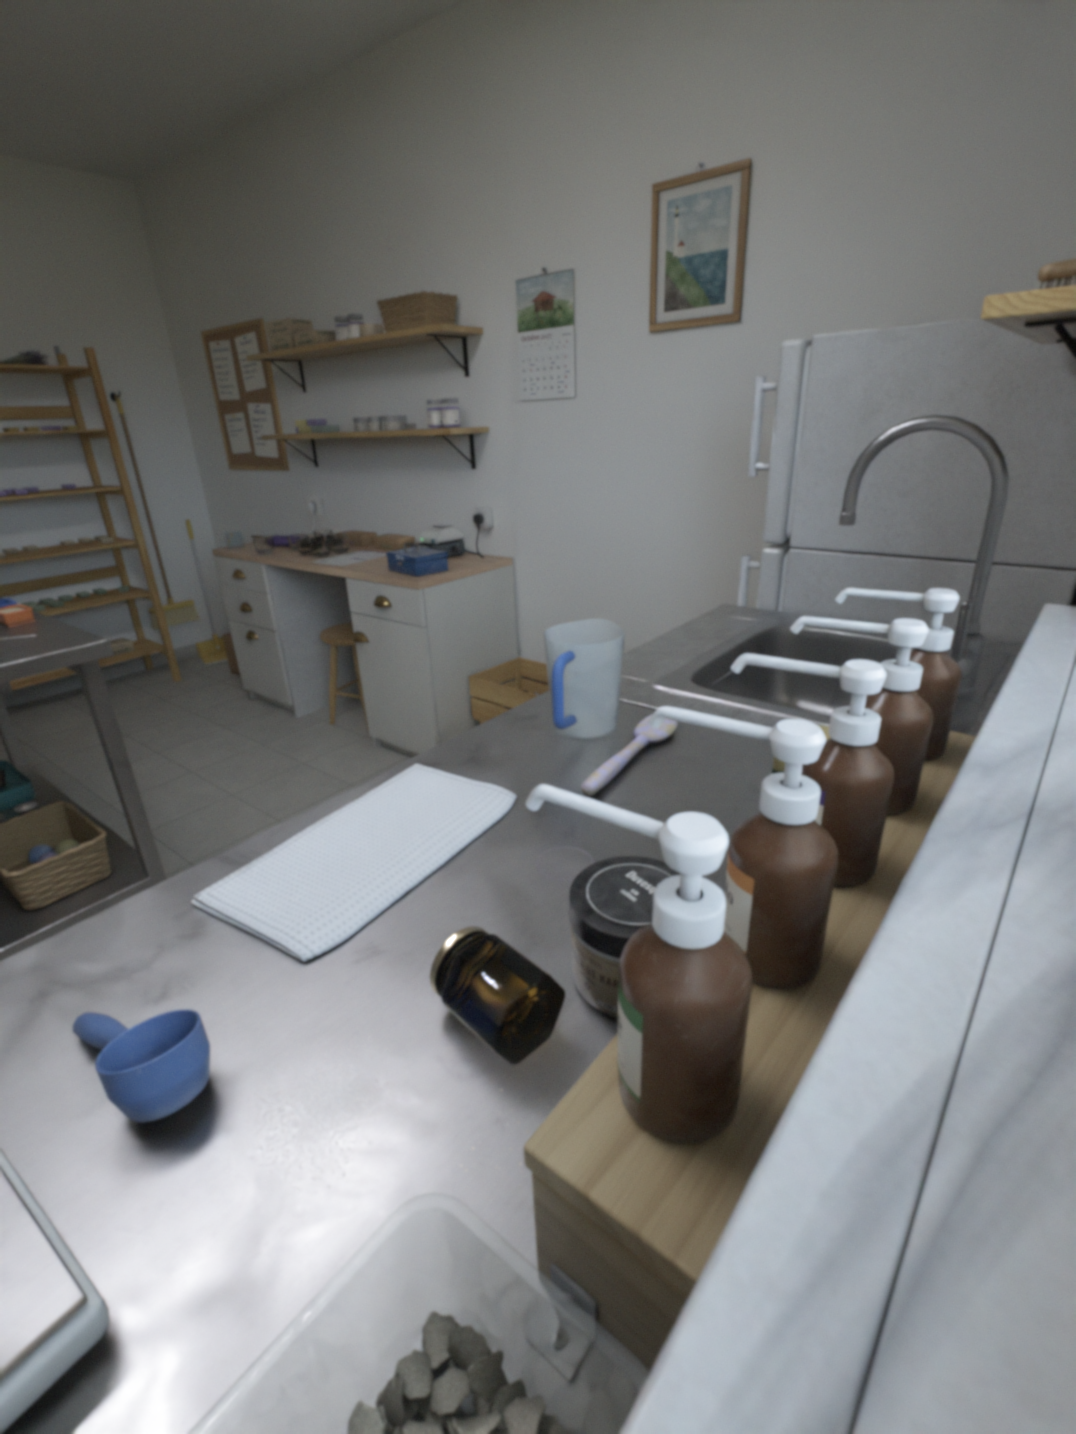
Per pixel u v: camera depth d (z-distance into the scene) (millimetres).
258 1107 468
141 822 1817
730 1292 172
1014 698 504
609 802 818
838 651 1394
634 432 2326
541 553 2755
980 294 1646
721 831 282
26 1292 338
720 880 674
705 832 281
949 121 1578
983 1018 245
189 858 2335
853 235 1763
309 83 2677
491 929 622
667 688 1139
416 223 2597
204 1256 385
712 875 682
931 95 1582
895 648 1325
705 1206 299
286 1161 433
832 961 428
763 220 1878
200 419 4012
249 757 3038
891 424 1310
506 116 2235
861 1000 254
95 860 1834
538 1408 307
